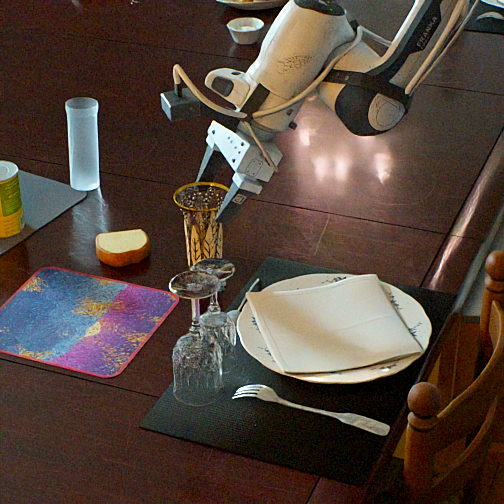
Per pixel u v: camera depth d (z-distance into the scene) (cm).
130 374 171.7
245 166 172.9
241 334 174.1
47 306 185.9
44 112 241.5
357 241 198.6
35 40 271.7
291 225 203.3
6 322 182.8
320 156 222.8
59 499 151.5
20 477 155.0
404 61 165.9
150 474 154.7
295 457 156.0
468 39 264.5
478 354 182.7
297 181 215.5
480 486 196.3
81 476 154.8
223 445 158.4
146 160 223.7
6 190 198.0
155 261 195.5
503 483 263.9
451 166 218.2
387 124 169.2
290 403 163.8
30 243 201.3
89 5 288.1
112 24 277.9
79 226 205.2
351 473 153.3
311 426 160.9
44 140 231.6
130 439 160.3
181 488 152.4
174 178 217.8
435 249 195.8
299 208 207.8
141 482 153.5
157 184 216.2
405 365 166.9
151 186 215.7
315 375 166.2
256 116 170.6
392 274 190.3
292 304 180.1
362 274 190.6
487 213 204.5
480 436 167.1
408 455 154.4
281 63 167.9
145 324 181.2
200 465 155.7
